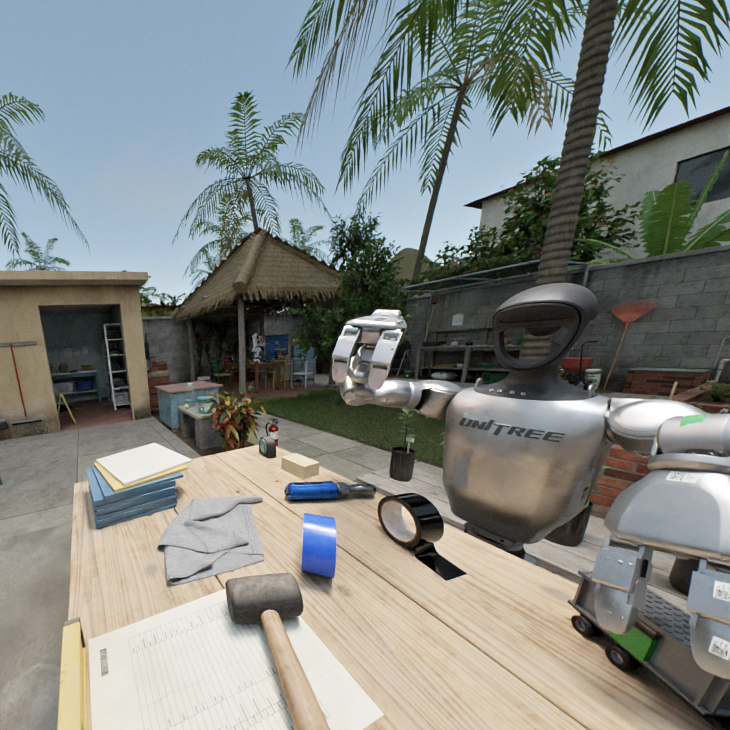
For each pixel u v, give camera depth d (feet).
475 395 1.844
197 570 1.594
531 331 1.628
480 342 21.787
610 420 1.375
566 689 0.950
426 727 0.895
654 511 0.855
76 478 9.530
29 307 14.052
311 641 1.194
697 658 0.716
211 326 29.091
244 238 23.106
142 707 1.010
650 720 0.845
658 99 11.833
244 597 1.245
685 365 14.044
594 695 0.924
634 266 15.016
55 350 24.662
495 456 1.712
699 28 10.312
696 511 0.784
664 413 1.234
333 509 2.115
